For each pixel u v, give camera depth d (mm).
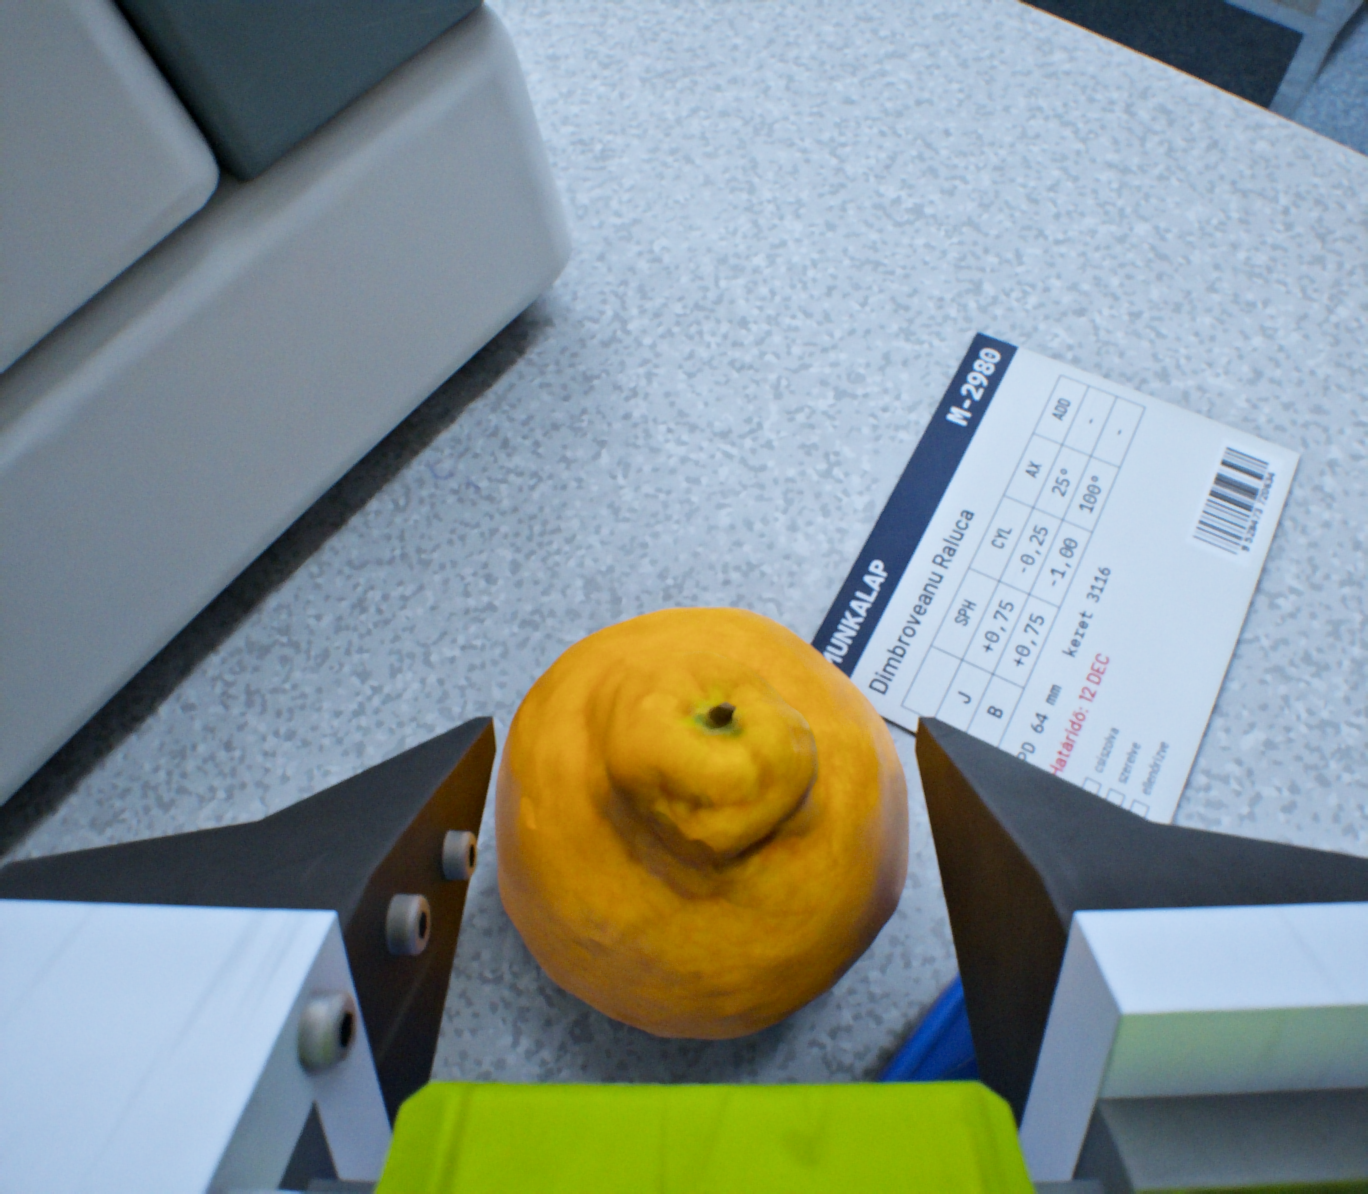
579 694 136
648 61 285
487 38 176
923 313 236
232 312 168
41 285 138
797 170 260
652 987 131
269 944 76
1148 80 262
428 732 205
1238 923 78
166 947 76
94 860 89
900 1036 172
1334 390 216
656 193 262
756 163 263
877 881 136
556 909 132
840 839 128
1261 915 79
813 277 244
